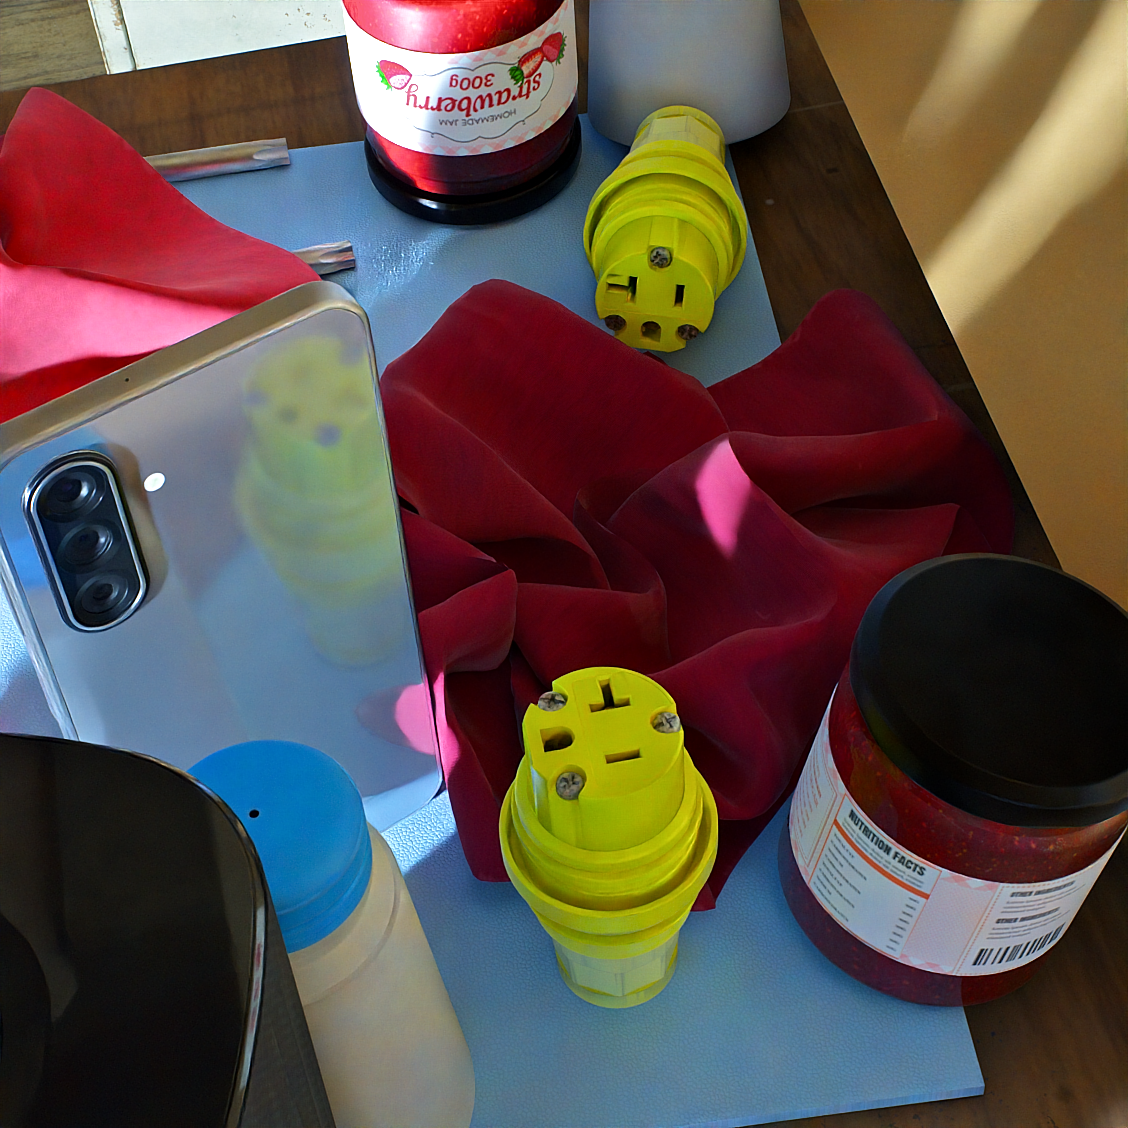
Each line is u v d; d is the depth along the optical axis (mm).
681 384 582
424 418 545
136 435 395
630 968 475
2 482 384
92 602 417
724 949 498
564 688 440
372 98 635
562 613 535
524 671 538
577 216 660
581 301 636
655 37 642
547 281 642
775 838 516
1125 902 506
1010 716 437
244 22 1400
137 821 301
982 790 426
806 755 529
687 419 581
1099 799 429
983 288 565
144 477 403
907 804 441
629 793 424
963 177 588
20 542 396
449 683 542
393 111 632
